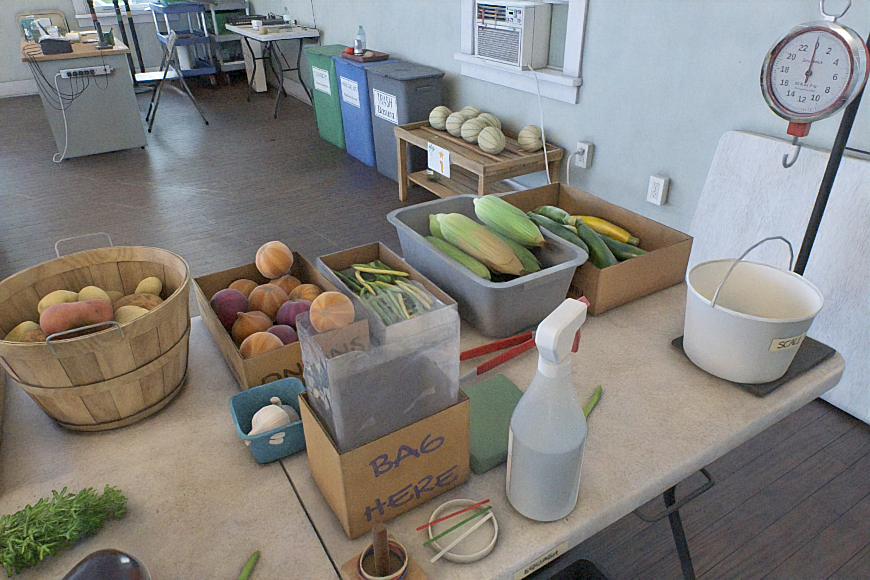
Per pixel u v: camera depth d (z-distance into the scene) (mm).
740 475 1742
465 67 3581
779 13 2001
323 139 4920
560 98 2966
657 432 864
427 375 806
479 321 1079
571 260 1101
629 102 2635
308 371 897
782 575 1465
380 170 4134
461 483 789
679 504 805
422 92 3601
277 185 3976
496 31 3082
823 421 1930
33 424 904
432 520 731
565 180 3126
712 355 939
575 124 2954
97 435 880
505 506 755
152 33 7123
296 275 1225
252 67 6437
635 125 2640
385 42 4384
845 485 1702
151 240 3251
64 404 831
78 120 4473
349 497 681
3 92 6610
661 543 1550
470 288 1057
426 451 719
